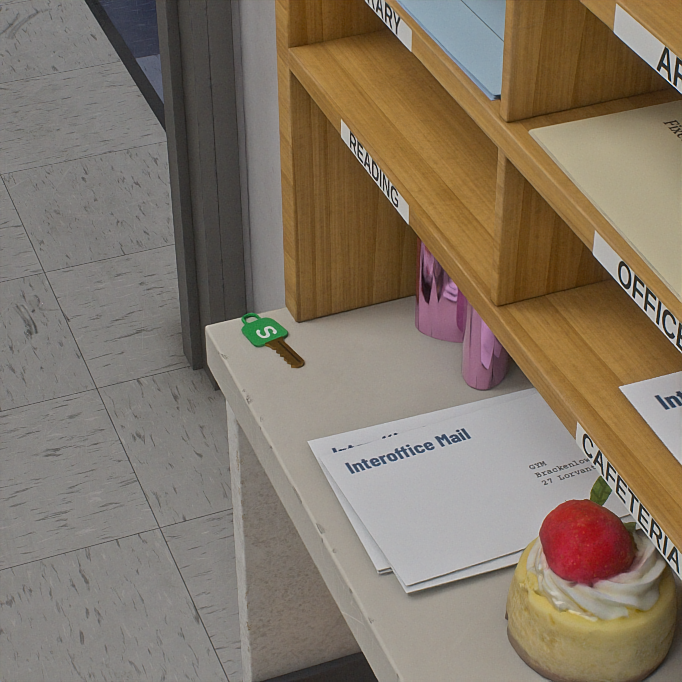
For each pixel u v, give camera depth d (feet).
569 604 2.612
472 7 2.515
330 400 3.218
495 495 2.982
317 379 3.267
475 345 3.179
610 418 2.243
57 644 6.846
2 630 6.908
